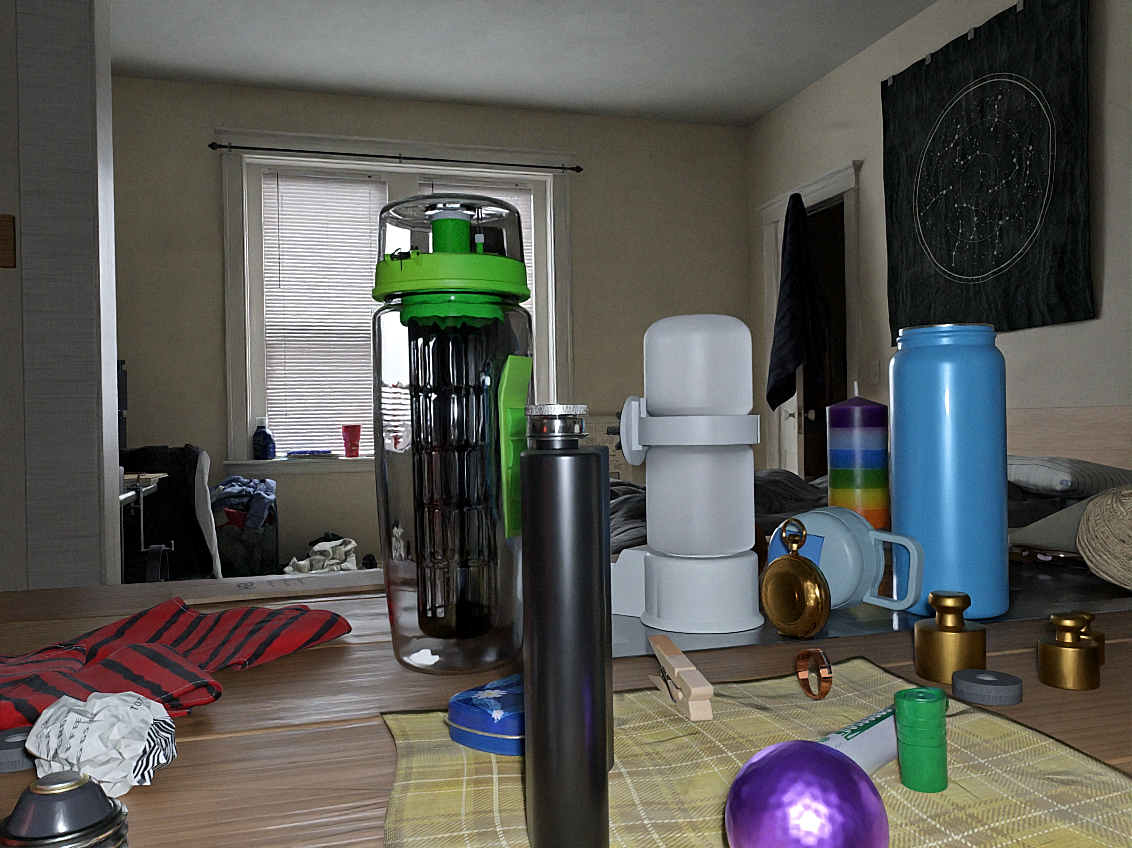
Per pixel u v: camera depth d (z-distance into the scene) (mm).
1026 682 456
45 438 1578
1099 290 3276
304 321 5126
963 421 586
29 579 1571
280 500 4991
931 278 4106
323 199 5162
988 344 597
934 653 458
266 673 497
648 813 307
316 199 5149
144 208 4801
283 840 296
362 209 5218
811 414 4770
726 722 398
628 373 5557
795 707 417
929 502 595
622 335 5547
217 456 4901
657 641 456
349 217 5194
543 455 268
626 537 2270
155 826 308
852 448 905
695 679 405
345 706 436
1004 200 3675
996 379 591
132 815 317
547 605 268
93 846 191
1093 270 3299
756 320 5707
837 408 914
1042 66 3474
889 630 565
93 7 1614
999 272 3700
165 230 4830
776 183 5442
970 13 3870
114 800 205
